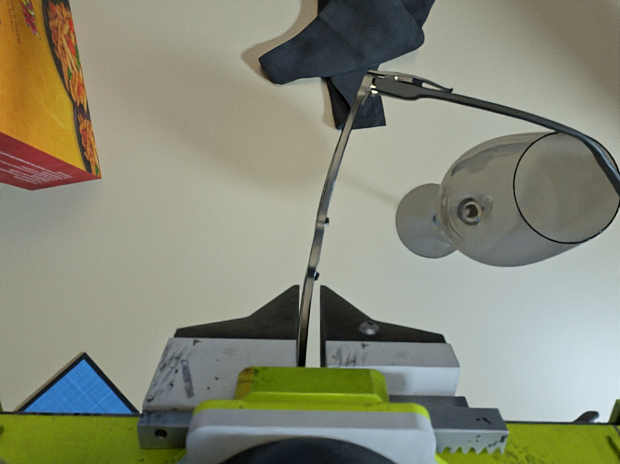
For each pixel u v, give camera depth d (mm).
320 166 482
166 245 468
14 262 457
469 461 131
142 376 461
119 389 459
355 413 116
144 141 470
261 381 121
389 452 115
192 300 467
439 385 149
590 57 508
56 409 452
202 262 470
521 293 492
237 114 478
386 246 484
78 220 463
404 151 489
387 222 485
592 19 509
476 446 129
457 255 489
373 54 466
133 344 462
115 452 130
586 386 493
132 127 470
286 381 121
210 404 117
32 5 378
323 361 163
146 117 471
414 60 493
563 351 493
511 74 500
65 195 463
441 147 492
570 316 495
